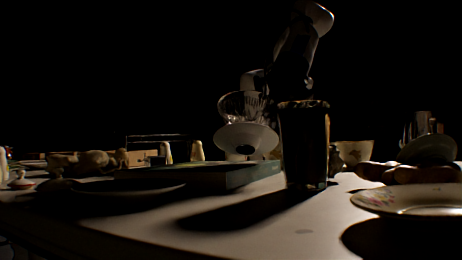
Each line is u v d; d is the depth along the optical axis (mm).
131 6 10355
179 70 9419
